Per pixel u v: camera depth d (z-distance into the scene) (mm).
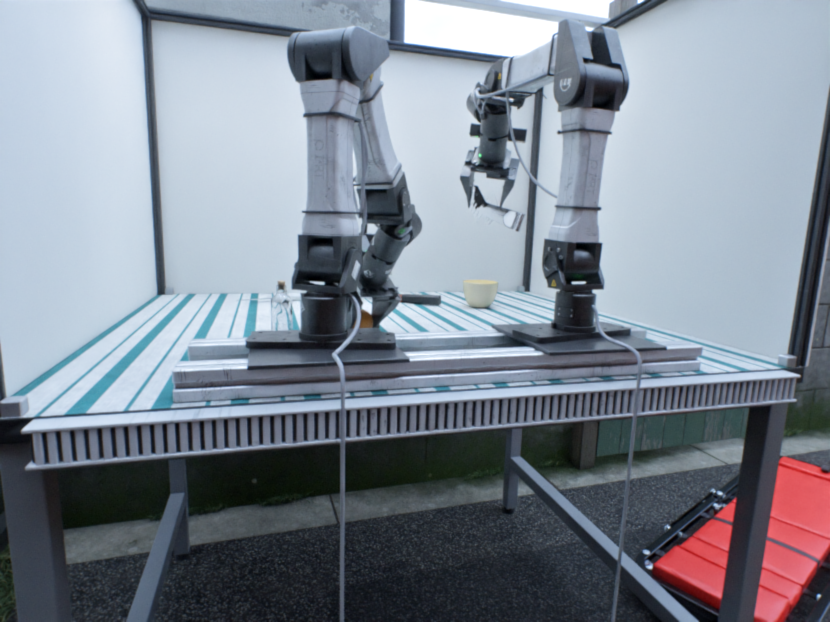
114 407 582
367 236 991
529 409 686
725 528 1594
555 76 776
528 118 1661
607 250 1347
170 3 1609
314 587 1451
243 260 1493
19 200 638
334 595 1422
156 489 1748
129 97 1175
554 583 1497
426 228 1630
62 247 770
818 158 811
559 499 1535
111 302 1007
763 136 921
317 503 1885
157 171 1375
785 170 883
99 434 545
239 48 1396
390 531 1726
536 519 1823
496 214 1063
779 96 891
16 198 630
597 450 2219
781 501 1764
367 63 674
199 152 1413
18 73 642
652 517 1858
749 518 907
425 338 806
